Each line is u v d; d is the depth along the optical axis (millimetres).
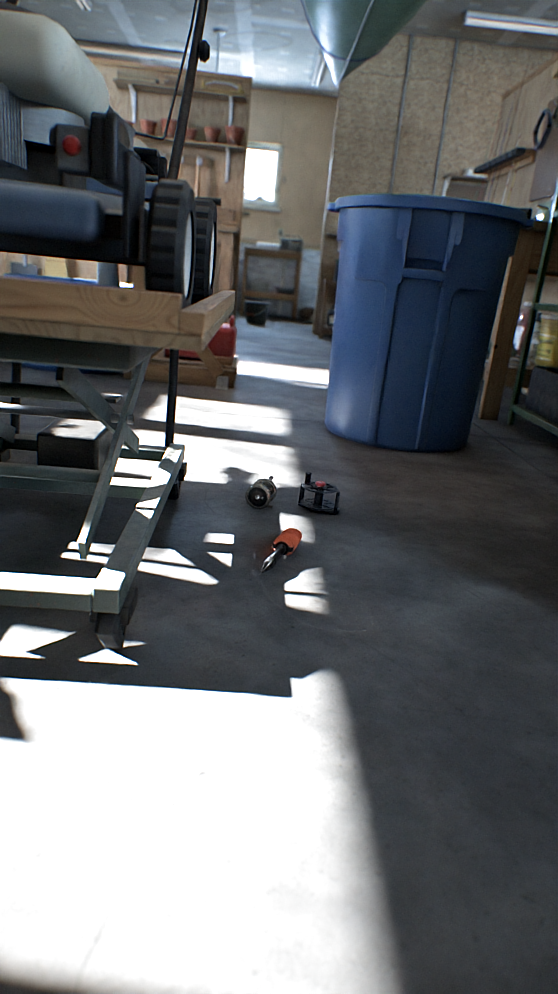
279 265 9299
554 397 2769
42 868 664
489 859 727
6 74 856
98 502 1058
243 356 4713
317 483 1739
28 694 918
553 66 4174
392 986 587
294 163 8928
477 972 606
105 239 855
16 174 996
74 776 783
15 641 1038
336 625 1180
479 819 780
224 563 1383
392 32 4277
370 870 698
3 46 838
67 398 1071
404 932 636
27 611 1127
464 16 5726
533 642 1191
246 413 2852
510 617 1274
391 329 2327
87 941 599
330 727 911
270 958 600
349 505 1816
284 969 591
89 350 840
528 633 1221
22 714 878
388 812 776
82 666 992
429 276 2162
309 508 1749
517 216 2262
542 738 934
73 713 889
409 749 884
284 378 3908
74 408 2627
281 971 590
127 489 1416
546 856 738
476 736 924
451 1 5522
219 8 6155
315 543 1534
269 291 9405
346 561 1453
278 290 9040
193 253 964
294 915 641
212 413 2785
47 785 766
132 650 1044
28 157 990
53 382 3101
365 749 876
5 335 832
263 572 1316
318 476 2052
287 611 1212
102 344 838
